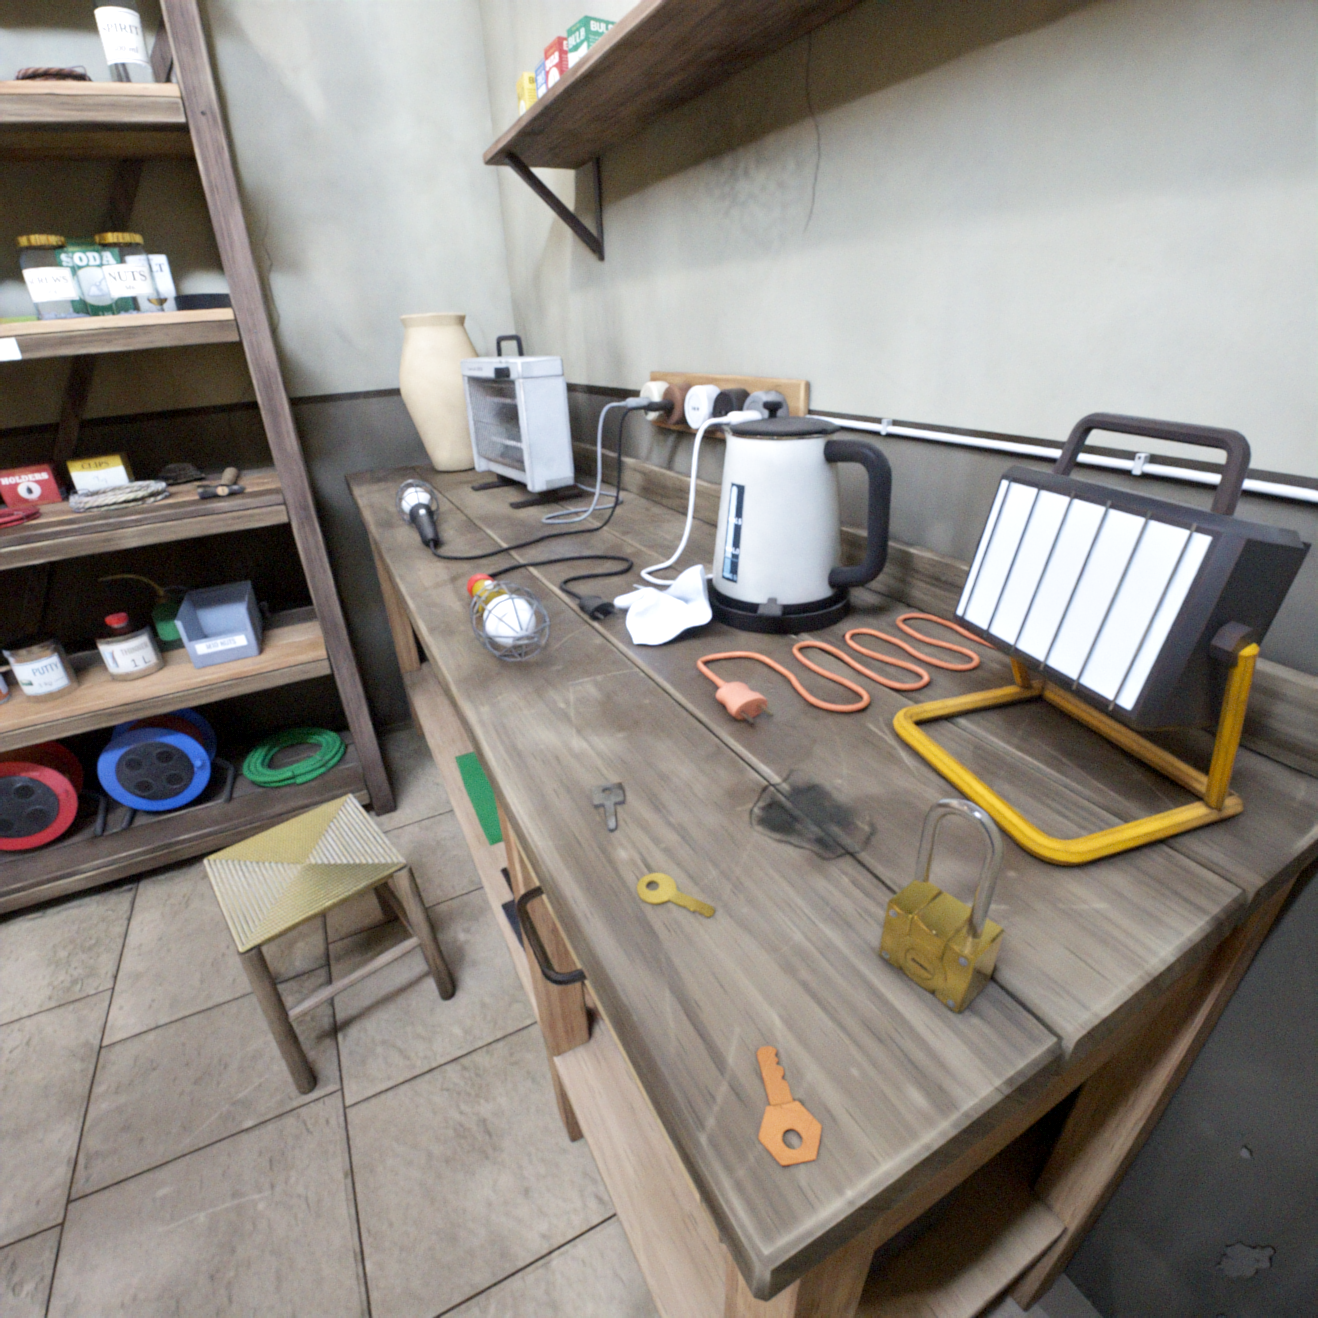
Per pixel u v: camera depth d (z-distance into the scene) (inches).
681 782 20.13
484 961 54.33
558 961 34.15
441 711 73.01
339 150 62.48
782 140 32.47
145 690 56.37
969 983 12.45
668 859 17.20
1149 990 13.77
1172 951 13.90
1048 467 24.76
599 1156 32.30
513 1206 38.20
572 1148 41.09
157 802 63.70
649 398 47.20
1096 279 21.54
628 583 36.30
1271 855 16.13
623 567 38.81
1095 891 15.51
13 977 53.37
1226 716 14.96
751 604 29.67
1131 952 13.92
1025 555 18.06
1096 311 21.82
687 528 37.69
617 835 18.11
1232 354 18.74
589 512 48.59
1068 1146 27.37
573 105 37.54
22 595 63.91
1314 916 20.09
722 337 41.19
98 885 63.46
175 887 62.82
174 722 64.93
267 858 46.24
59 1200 38.21
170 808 64.48
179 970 54.05
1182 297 19.48
